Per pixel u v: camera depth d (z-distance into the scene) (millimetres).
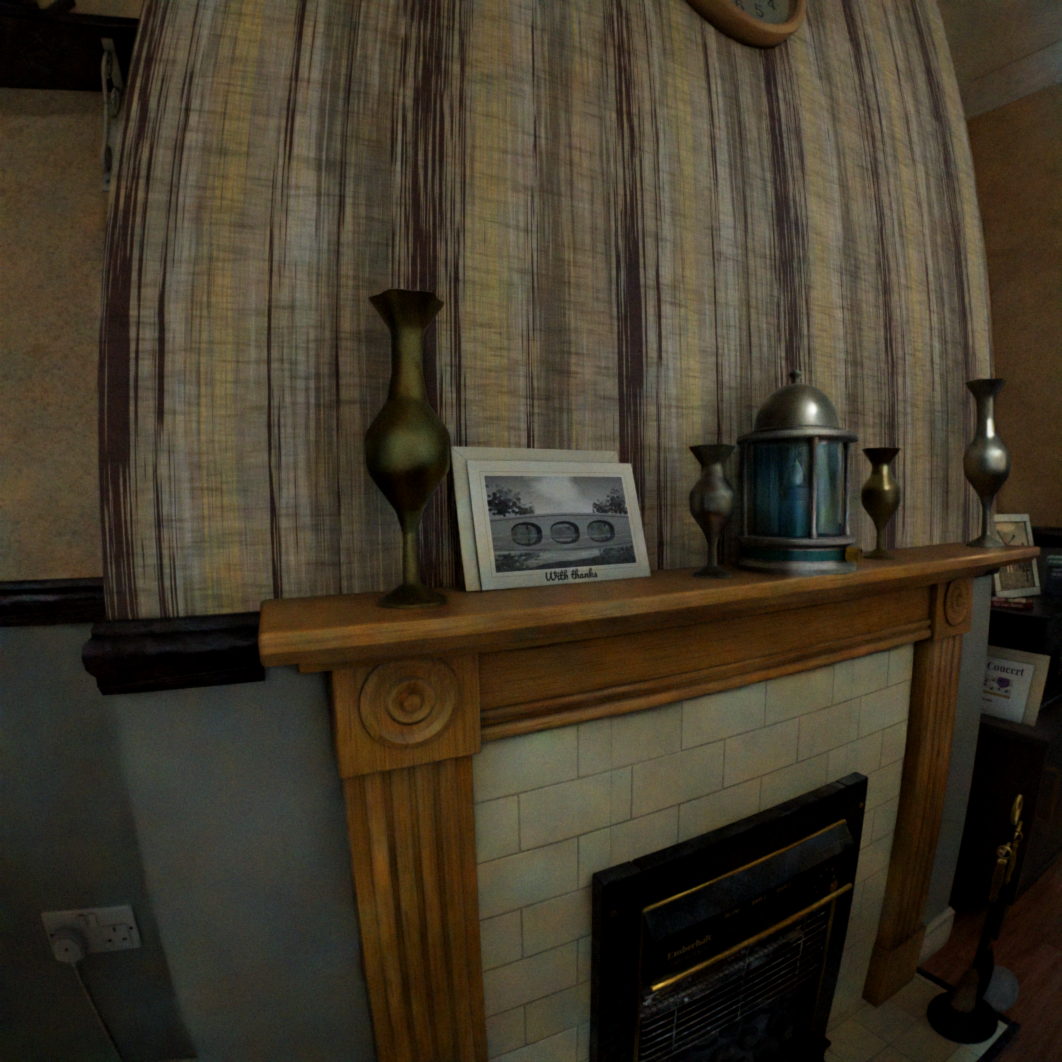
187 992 484
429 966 556
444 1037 562
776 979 868
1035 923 1148
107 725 758
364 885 524
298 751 533
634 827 702
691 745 736
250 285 495
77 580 728
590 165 643
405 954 544
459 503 575
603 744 674
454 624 439
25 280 678
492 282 598
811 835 817
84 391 728
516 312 612
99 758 752
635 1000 688
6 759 691
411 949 543
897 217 919
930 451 977
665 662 673
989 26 1348
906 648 950
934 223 978
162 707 478
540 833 642
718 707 753
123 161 435
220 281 483
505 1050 637
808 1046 864
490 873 617
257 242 494
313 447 529
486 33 577
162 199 454
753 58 757
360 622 418
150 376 463
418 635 427
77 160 691
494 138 589
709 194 724
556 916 658
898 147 925
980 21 1338
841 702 873
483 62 578
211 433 489
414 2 538
